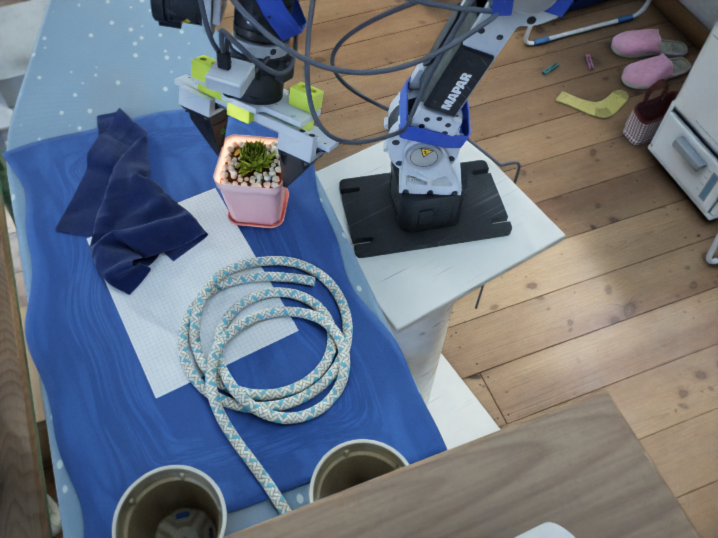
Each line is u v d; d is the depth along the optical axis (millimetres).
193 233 857
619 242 1985
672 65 2312
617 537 268
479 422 1669
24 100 993
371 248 904
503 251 916
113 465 704
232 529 673
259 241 860
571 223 2020
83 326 791
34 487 841
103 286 822
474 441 289
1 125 2001
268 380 758
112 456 709
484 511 273
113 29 1081
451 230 922
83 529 671
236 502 685
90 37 1070
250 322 786
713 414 1702
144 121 971
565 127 2235
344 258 849
